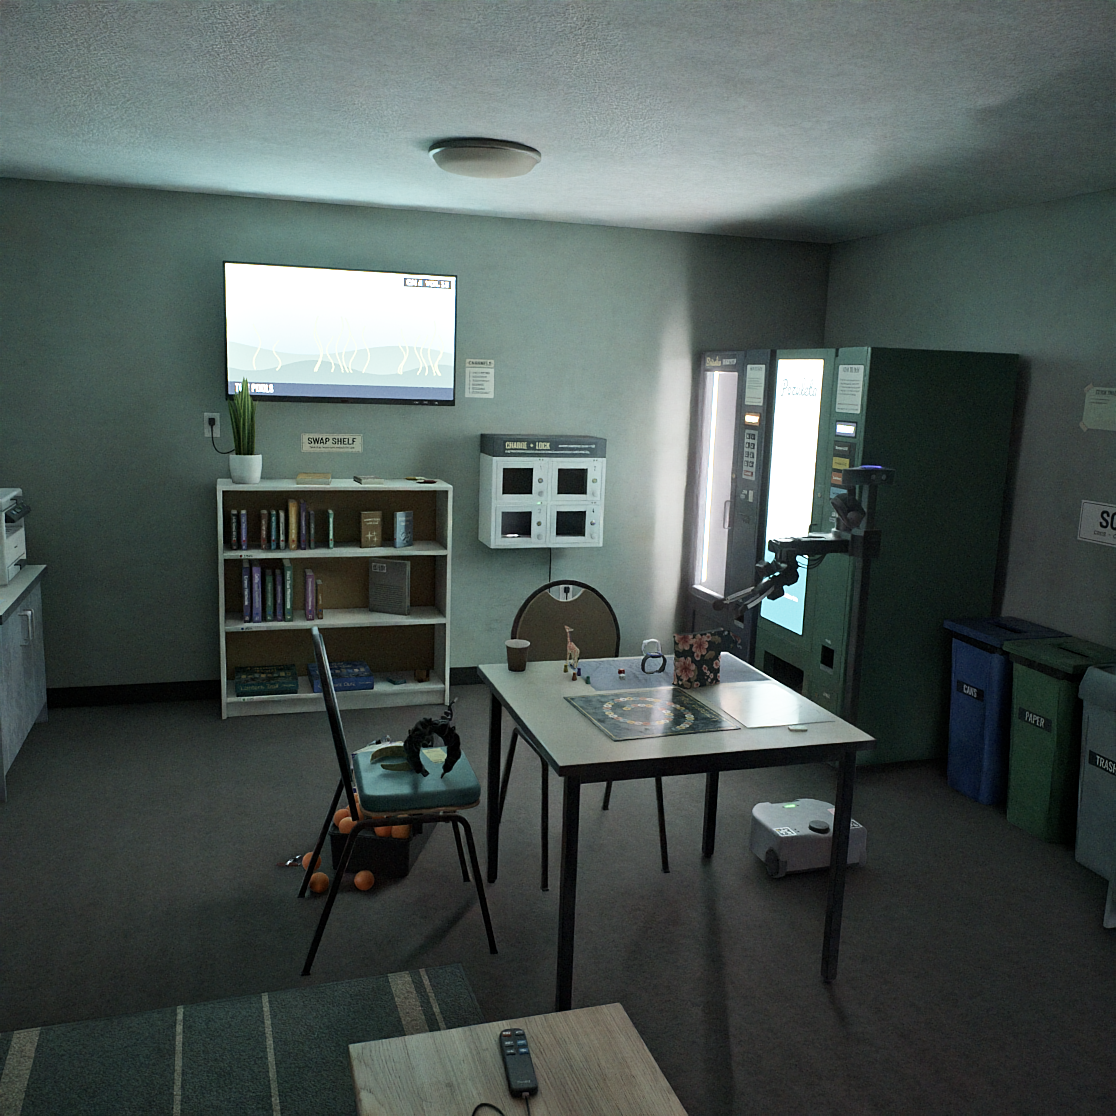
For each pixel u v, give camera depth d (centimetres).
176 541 504.6
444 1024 268.9
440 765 314.4
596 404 555.3
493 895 337.0
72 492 486.9
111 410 485.6
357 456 522.9
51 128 355.1
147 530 499.7
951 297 483.7
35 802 395.1
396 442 527.5
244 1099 239.0
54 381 476.3
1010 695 413.9
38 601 467.0
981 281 464.2
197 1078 245.4
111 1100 237.1
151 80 289.5
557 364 545.1
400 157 383.5
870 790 435.1
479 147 349.0
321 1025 266.7
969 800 428.1
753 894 343.6
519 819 395.0
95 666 503.8
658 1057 259.6
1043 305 429.1
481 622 558.1
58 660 498.4
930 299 498.2
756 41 238.2
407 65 266.6
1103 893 352.7
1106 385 399.0
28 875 339.5
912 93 276.1
